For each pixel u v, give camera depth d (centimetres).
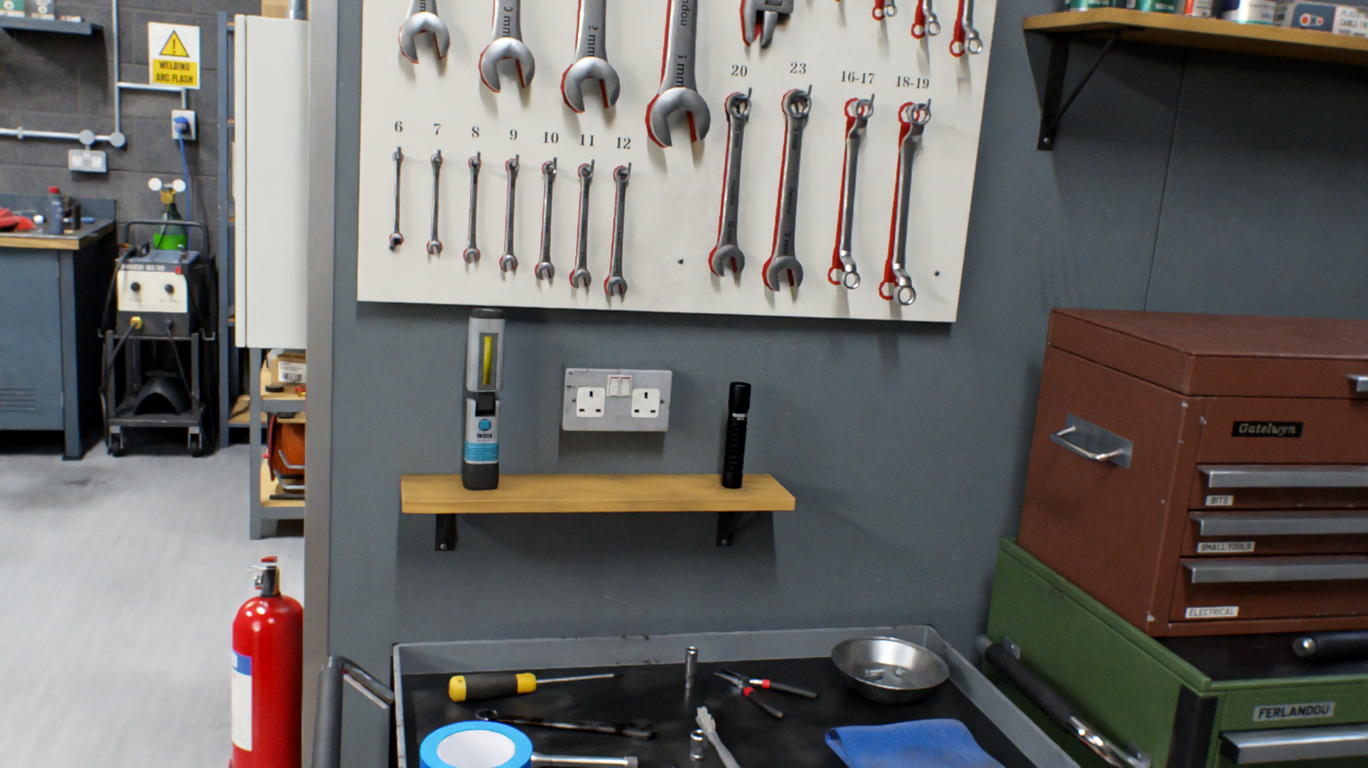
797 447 174.3
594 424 161.1
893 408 176.7
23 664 315.2
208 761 277.0
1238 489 145.6
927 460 180.1
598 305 159.2
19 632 332.8
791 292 165.5
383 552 162.7
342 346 155.1
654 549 172.4
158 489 457.1
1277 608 151.3
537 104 151.4
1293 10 164.1
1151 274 182.4
